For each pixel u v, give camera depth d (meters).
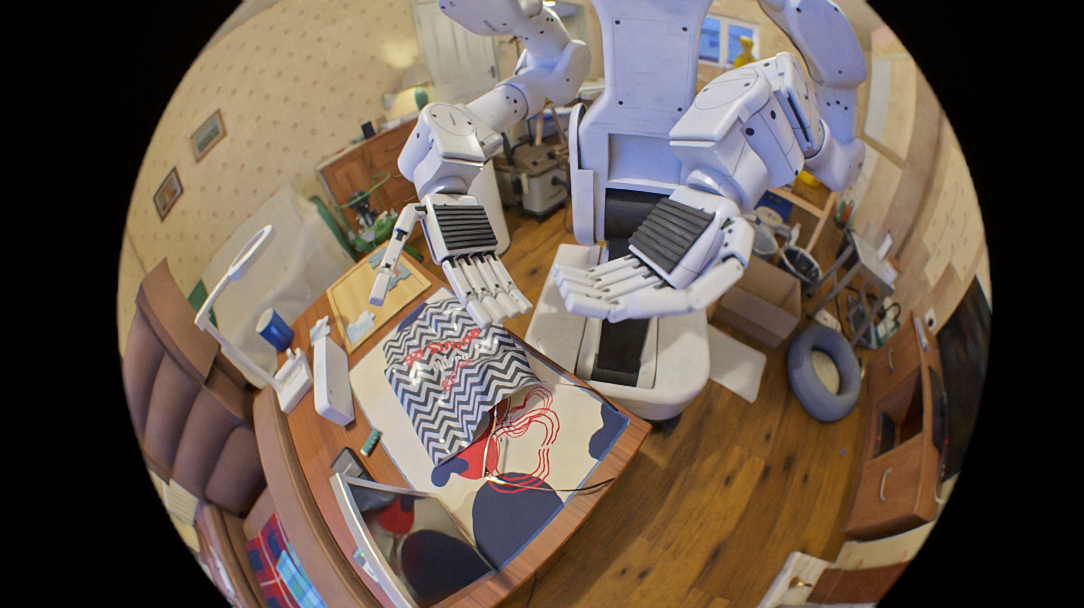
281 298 1.037
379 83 1.396
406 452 0.324
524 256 1.535
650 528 0.654
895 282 0.857
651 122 0.274
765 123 0.132
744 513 0.606
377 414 0.362
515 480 0.299
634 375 0.627
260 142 0.850
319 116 1.169
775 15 0.099
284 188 1.102
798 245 1.448
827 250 1.402
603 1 0.151
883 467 0.324
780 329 0.890
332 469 0.278
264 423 0.337
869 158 0.998
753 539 0.527
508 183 1.623
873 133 0.808
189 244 0.560
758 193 0.164
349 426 0.348
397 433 0.343
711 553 0.543
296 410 0.361
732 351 1.027
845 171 0.200
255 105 0.622
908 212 0.602
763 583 0.382
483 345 0.428
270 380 0.336
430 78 1.553
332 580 0.161
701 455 0.785
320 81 0.980
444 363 0.407
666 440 0.844
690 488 0.718
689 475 0.748
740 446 0.771
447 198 0.285
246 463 0.301
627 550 0.615
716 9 1.620
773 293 1.086
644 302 0.116
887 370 0.564
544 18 0.269
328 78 1.018
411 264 0.599
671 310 0.120
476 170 0.295
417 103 1.668
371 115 1.531
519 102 0.365
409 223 0.246
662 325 0.711
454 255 0.278
